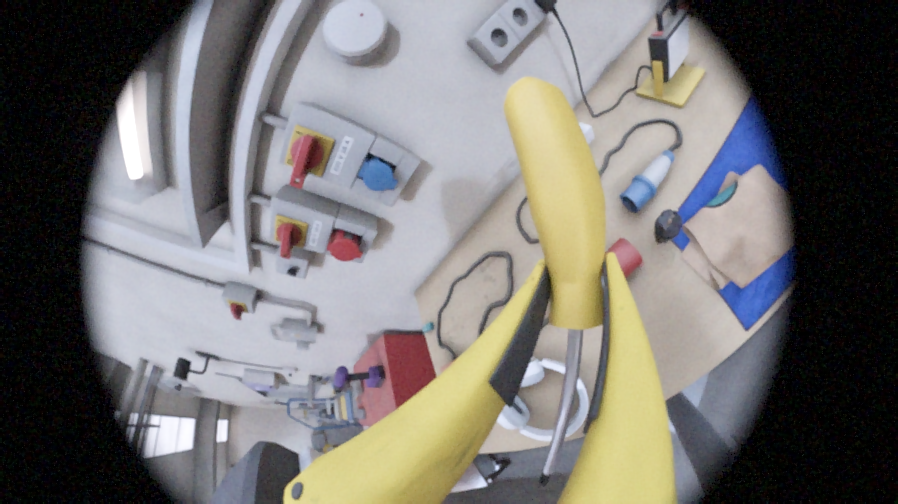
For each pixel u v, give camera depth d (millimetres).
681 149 123
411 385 752
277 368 1015
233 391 1700
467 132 340
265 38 80
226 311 463
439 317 559
